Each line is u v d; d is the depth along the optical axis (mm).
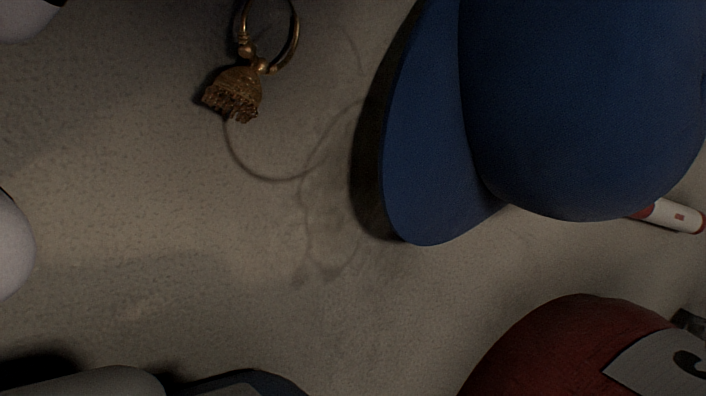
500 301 485
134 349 326
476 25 347
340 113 351
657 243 590
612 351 470
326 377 408
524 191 372
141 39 281
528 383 466
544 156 350
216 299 344
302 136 342
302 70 330
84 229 293
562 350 474
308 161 349
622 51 326
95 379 255
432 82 352
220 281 342
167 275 323
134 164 296
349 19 336
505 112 348
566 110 336
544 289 512
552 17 330
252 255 348
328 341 399
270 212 346
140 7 276
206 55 299
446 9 351
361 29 342
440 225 388
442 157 365
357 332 411
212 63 302
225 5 297
